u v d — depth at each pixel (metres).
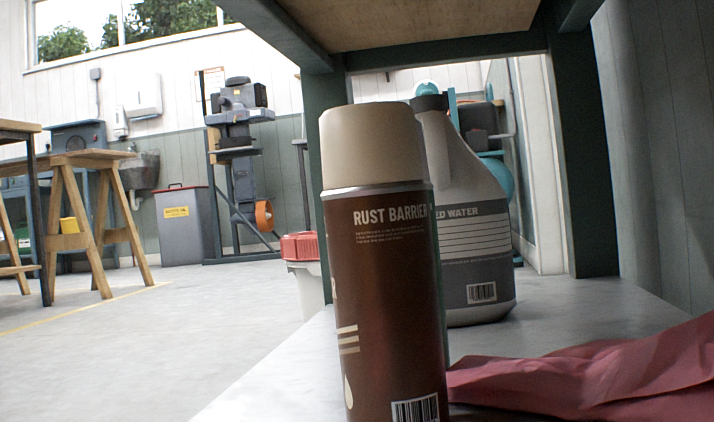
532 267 2.733
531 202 2.528
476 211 0.759
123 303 2.999
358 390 0.410
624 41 0.966
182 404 1.235
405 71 5.281
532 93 2.440
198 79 5.527
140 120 5.623
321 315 0.968
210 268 4.625
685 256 0.794
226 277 3.820
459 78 5.220
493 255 0.762
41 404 1.283
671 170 0.820
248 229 5.125
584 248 1.013
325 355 0.703
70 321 2.529
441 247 0.762
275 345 1.733
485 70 4.615
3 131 2.893
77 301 3.256
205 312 2.471
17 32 5.799
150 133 5.612
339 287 0.416
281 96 5.433
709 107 0.657
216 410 0.532
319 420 0.484
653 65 0.838
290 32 0.785
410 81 5.277
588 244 1.012
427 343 0.408
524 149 2.679
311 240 1.445
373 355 0.403
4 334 2.293
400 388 0.401
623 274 1.155
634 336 0.606
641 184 0.978
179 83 5.561
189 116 5.555
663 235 0.886
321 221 1.073
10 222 5.854
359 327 0.406
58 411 1.226
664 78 0.799
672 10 0.725
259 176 5.479
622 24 0.961
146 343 1.922
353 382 0.413
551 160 2.437
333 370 0.633
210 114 5.527
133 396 1.317
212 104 5.127
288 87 5.423
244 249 5.509
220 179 5.529
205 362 1.598
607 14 1.043
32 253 5.277
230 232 5.529
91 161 3.514
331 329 0.849
